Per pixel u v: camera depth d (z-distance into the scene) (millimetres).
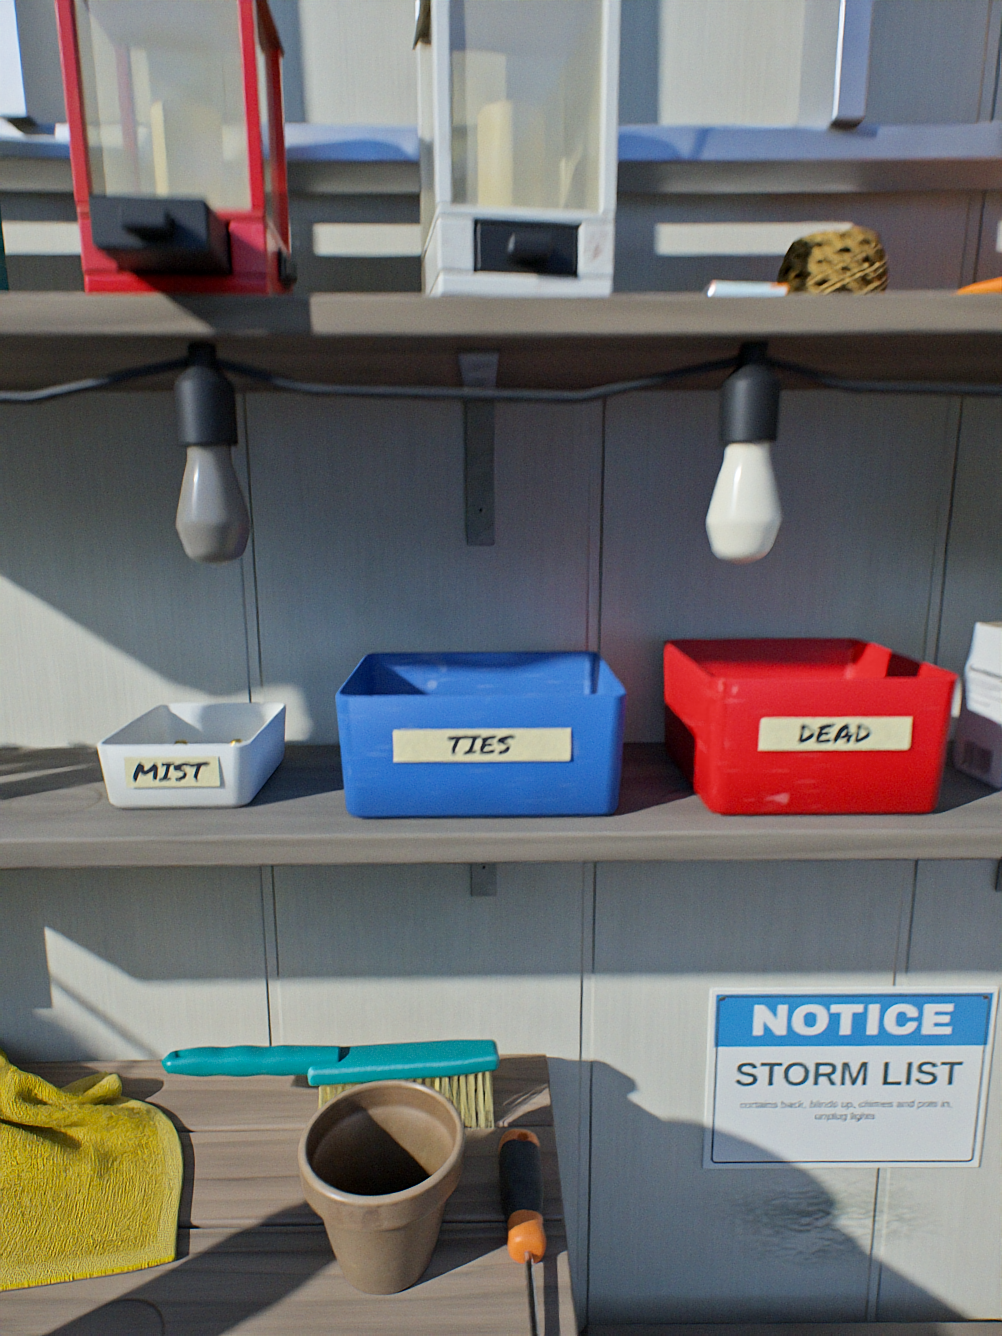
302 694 782
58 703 781
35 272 710
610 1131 875
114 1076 780
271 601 765
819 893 827
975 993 846
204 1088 795
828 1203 894
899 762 595
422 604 768
